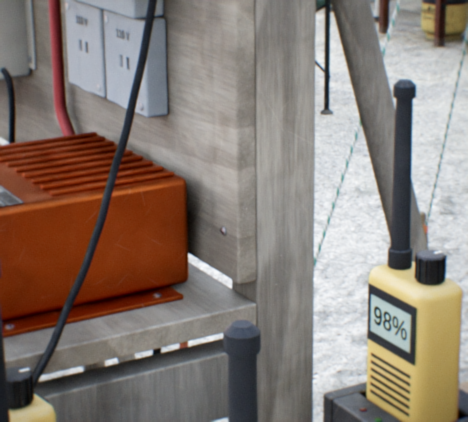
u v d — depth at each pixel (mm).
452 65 5840
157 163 1148
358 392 821
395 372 782
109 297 1063
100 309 1045
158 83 1096
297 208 1058
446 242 3515
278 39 1007
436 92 5309
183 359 1056
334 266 3346
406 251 781
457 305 761
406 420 780
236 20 985
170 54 1090
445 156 4358
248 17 989
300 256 1073
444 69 5757
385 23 6638
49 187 1044
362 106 1087
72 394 1004
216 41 1015
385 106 1084
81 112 1286
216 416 1079
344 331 2936
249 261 1048
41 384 1014
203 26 1030
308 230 1070
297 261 1072
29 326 1013
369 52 1062
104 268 1052
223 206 1050
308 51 1024
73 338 999
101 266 1051
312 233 1073
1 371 546
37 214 1010
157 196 1060
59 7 1268
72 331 1012
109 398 1022
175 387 1050
